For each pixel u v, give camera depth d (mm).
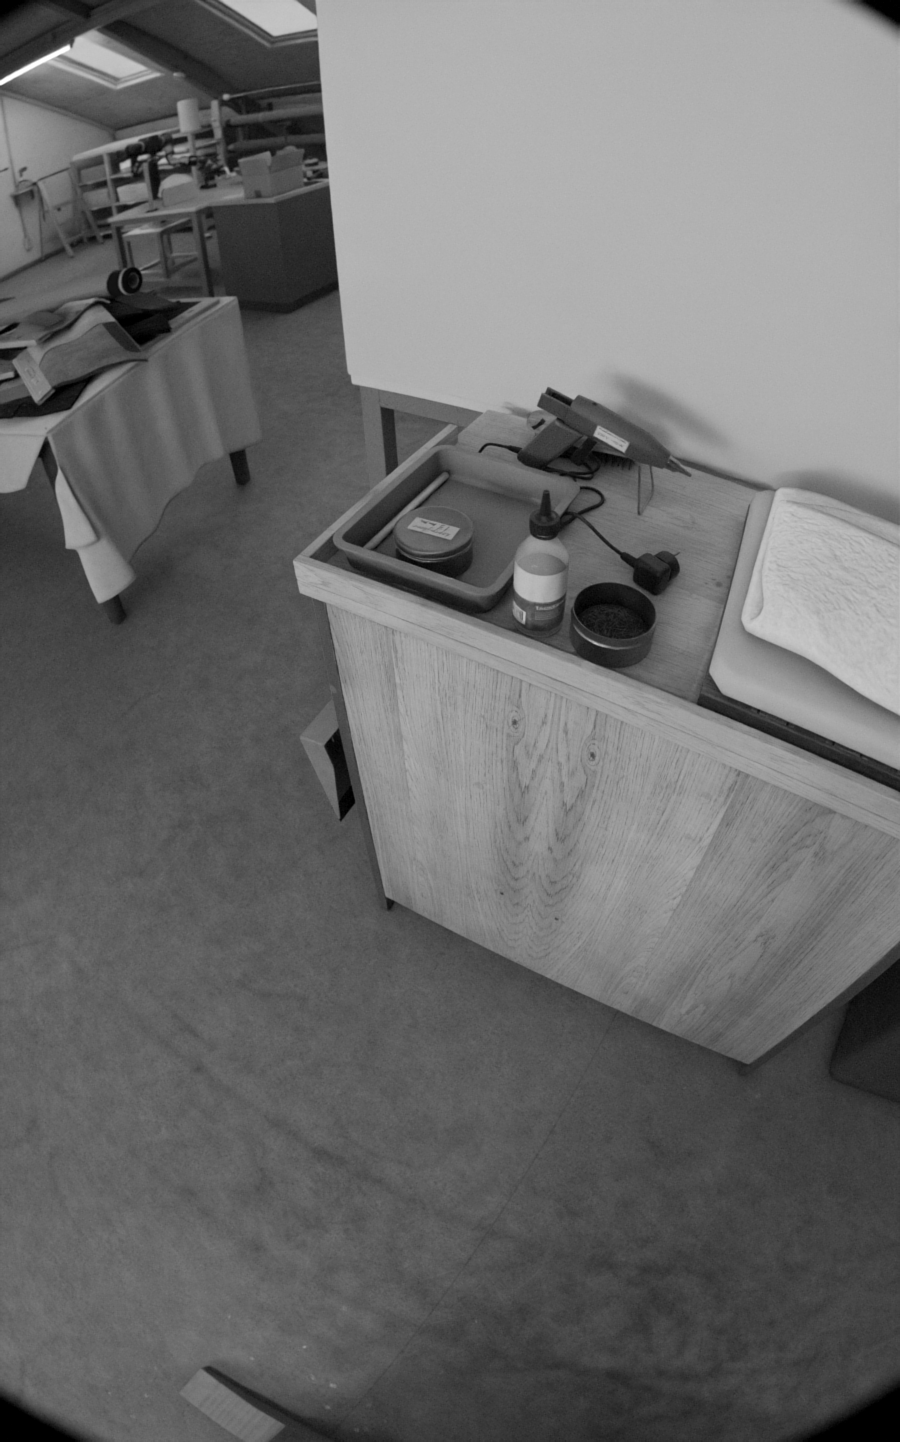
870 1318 857
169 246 4655
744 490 1001
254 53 4070
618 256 899
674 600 850
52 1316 914
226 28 3601
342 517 919
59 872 1614
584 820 938
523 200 899
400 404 1326
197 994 1431
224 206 3385
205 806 1734
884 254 681
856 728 653
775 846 776
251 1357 918
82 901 1566
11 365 1762
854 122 564
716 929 956
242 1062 1338
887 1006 1085
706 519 953
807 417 921
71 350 1675
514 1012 1402
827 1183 1091
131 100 5018
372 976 1461
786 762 676
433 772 1050
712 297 872
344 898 1577
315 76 4490
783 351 872
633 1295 998
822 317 801
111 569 1863
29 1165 1145
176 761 1821
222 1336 945
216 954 1491
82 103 4976
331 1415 838
